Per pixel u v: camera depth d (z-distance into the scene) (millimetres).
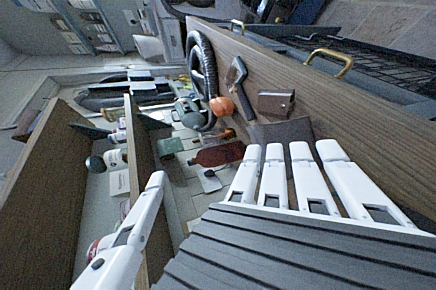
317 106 192
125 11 1415
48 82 1160
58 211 435
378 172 156
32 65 1327
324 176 224
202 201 571
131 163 438
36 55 1498
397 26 592
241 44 291
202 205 560
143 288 260
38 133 475
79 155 611
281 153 111
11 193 345
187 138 806
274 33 662
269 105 267
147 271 276
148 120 745
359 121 155
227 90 433
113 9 1382
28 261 327
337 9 742
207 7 1249
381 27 631
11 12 1210
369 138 152
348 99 157
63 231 427
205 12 1223
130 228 75
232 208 58
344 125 170
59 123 573
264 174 92
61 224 429
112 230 486
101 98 1081
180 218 524
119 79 1253
